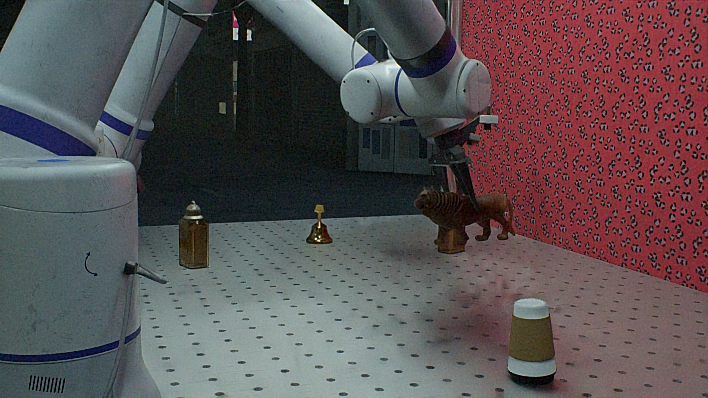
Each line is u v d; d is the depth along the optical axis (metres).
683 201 1.531
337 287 1.478
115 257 0.692
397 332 1.194
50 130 0.808
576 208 1.863
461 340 1.159
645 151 1.629
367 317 1.280
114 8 0.864
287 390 0.947
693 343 1.163
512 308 1.346
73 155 0.834
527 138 2.057
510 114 2.134
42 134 0.803
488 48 2.237
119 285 0.700
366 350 1.105
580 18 1.824
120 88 1.780
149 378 0.763
